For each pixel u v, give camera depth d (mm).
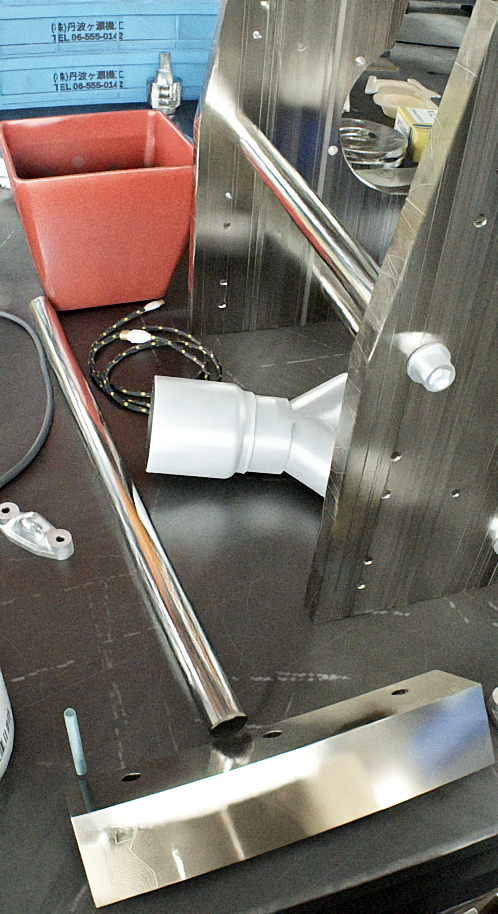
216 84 650
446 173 345
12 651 520
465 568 566
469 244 375
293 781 428
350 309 762
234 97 662
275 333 835
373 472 465
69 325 821
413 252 369
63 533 585
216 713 472
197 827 410
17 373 753
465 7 5837
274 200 741
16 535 589
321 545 515
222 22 616
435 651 544
